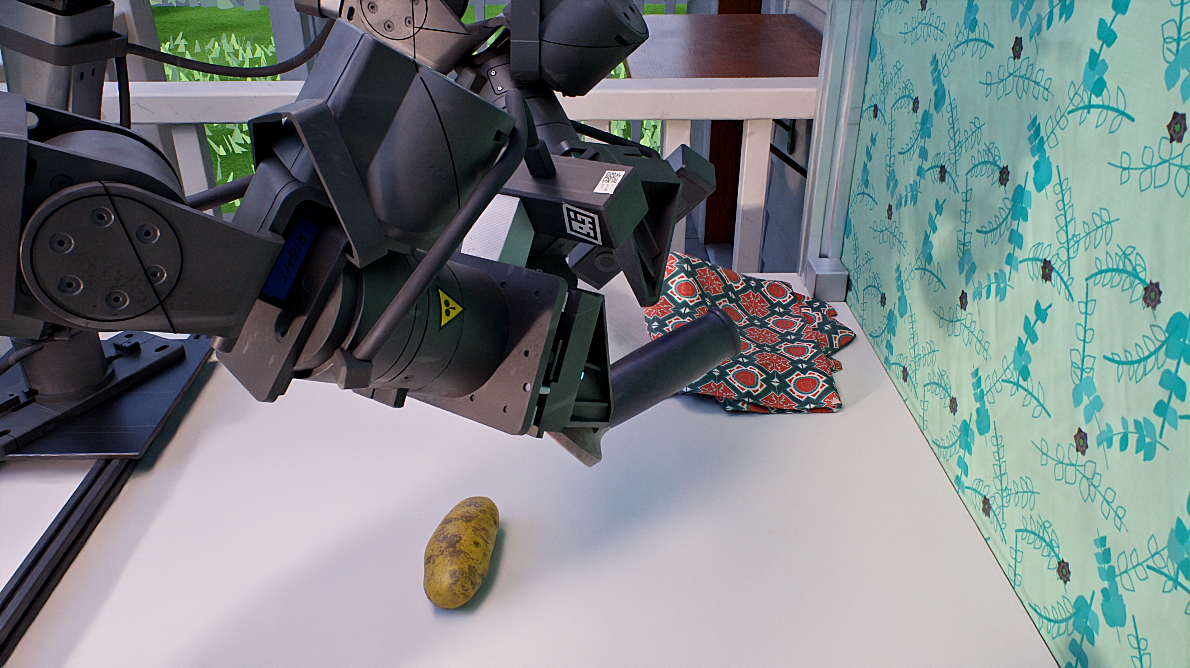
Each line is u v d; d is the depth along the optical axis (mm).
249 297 324
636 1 3087
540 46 572
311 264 346
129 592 643
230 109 1164
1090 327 548
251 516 714
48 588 638
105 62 686
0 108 295
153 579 655
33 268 286
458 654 596
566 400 440
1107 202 529
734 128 2855
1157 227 484
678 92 1172
